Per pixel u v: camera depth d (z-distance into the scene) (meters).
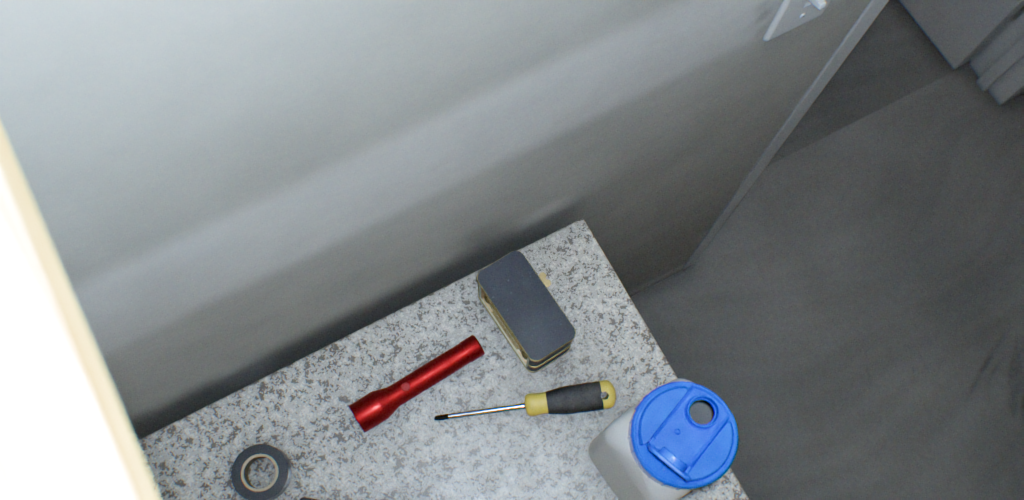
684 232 1.689
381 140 0.733
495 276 1.054
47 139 0.523
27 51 0.453
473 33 0.652
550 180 1.034
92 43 0.470
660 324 2.042
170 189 0.640
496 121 0.811
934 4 2.158
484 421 1.090
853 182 2.137
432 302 1.128
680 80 0.948
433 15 0.605
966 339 2.038
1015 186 2.137
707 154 1.268
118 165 0.582
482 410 1.082
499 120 0.813
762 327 2.042
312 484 1.069
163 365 0.957
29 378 0.261
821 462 1.963
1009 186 2.137
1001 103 2.185
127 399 0.999
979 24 2.063
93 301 0.740
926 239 2.101
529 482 1.071
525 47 0.711
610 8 0.722
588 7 0.702
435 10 0.600
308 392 1.097
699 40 0.874
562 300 1.130
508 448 1.081
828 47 1.096
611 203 1.252
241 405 1.093
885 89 2.202
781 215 2.114
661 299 2.058
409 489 1.068
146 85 0.523
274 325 1.017
